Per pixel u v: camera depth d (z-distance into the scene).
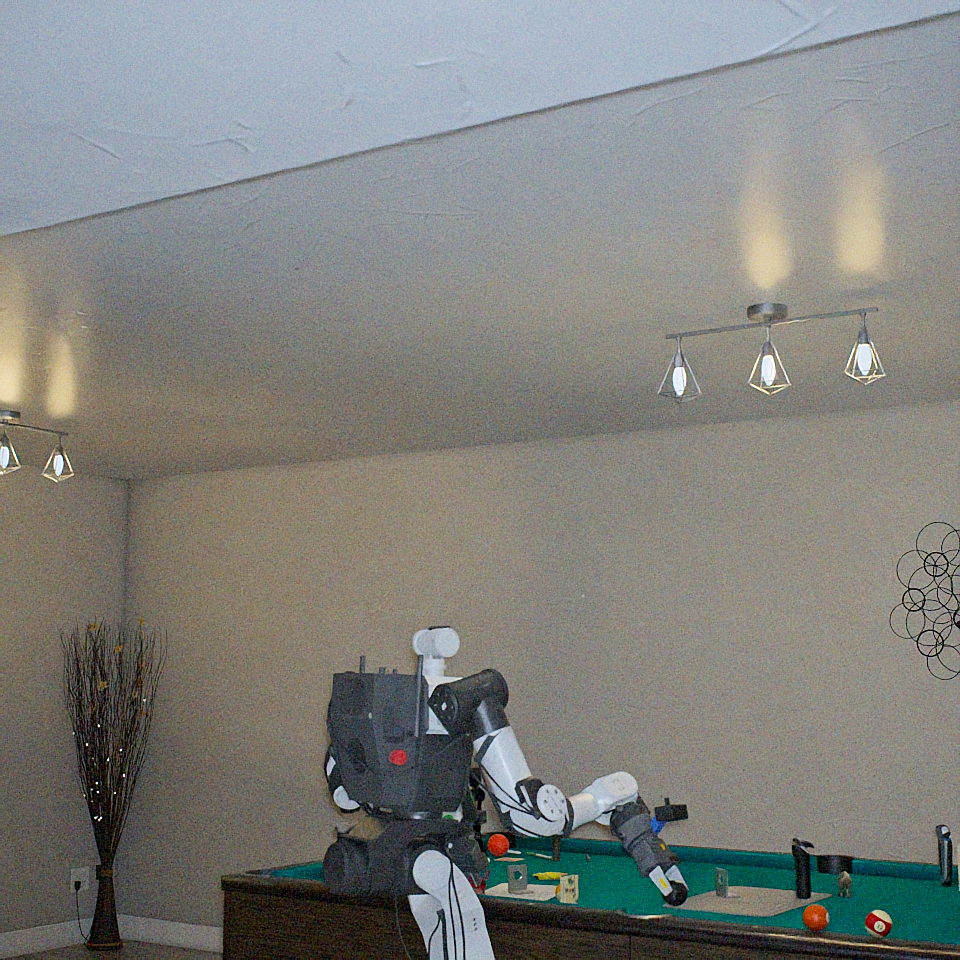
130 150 2.082
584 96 1.883
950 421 5.545
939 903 3.911
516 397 5.512
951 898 3.997
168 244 3.537
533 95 1.880
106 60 1.774
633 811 3.361
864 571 5.665
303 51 1.748
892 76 2.527
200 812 7.385
